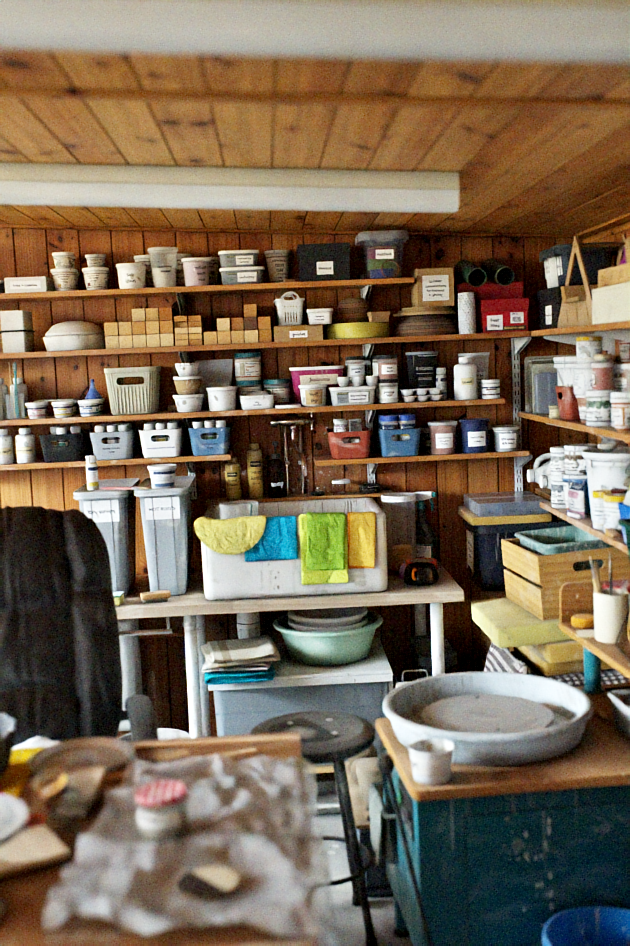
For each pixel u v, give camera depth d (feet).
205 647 12.044
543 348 13.266
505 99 6.358
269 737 7.363
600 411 10.310
